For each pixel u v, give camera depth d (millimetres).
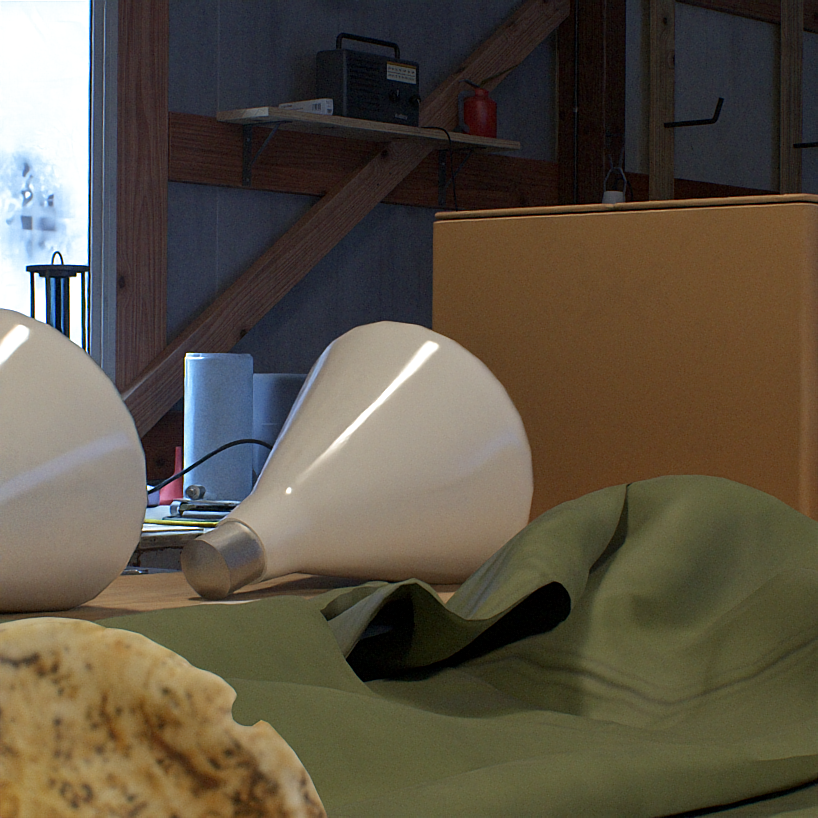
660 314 1055
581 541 577
